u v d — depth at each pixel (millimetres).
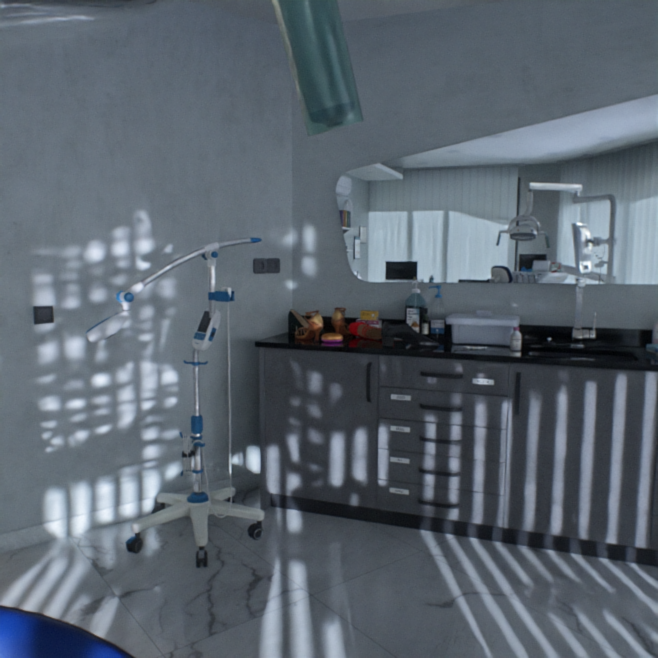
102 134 2861
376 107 3298
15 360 2730
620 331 2991
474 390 2784
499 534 2877
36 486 2833
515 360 2690
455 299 3266
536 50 3004
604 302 3023
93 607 2340
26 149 2677
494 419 2768
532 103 3036
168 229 3095
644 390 2548
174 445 3226
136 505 3119
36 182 2713
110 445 3022
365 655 2067
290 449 3130
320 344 3014
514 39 3032
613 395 2590
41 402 2811
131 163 2954
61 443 2881
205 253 2740
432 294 3304
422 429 2885
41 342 2787
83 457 2949
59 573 2586
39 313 2759
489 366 2750
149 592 2445
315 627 2221
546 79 3003
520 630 2208
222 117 3213
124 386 3036
